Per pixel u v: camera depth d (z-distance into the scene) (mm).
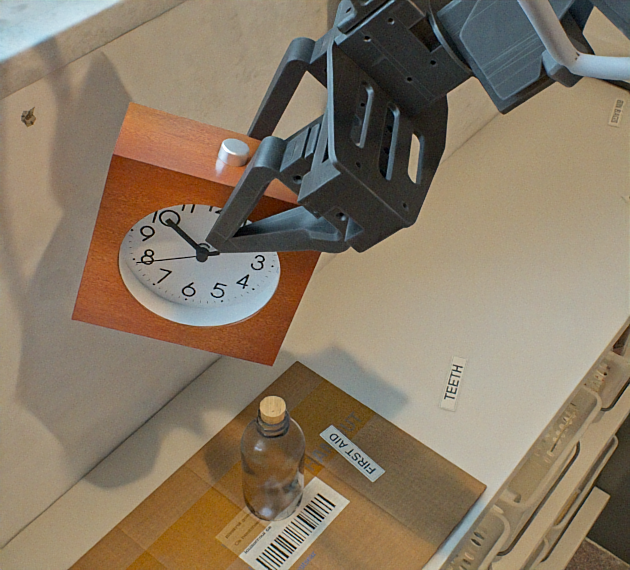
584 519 1371
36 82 466
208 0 540
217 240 435
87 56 485
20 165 482
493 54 346
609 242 848
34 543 623
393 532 632
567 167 922
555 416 715
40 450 607
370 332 762
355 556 619
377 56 373
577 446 992
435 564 622
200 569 610
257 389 717
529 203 882
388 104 384
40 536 627
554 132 961
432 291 797
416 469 667
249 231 424
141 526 630
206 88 574
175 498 645
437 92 381
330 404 705
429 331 765
